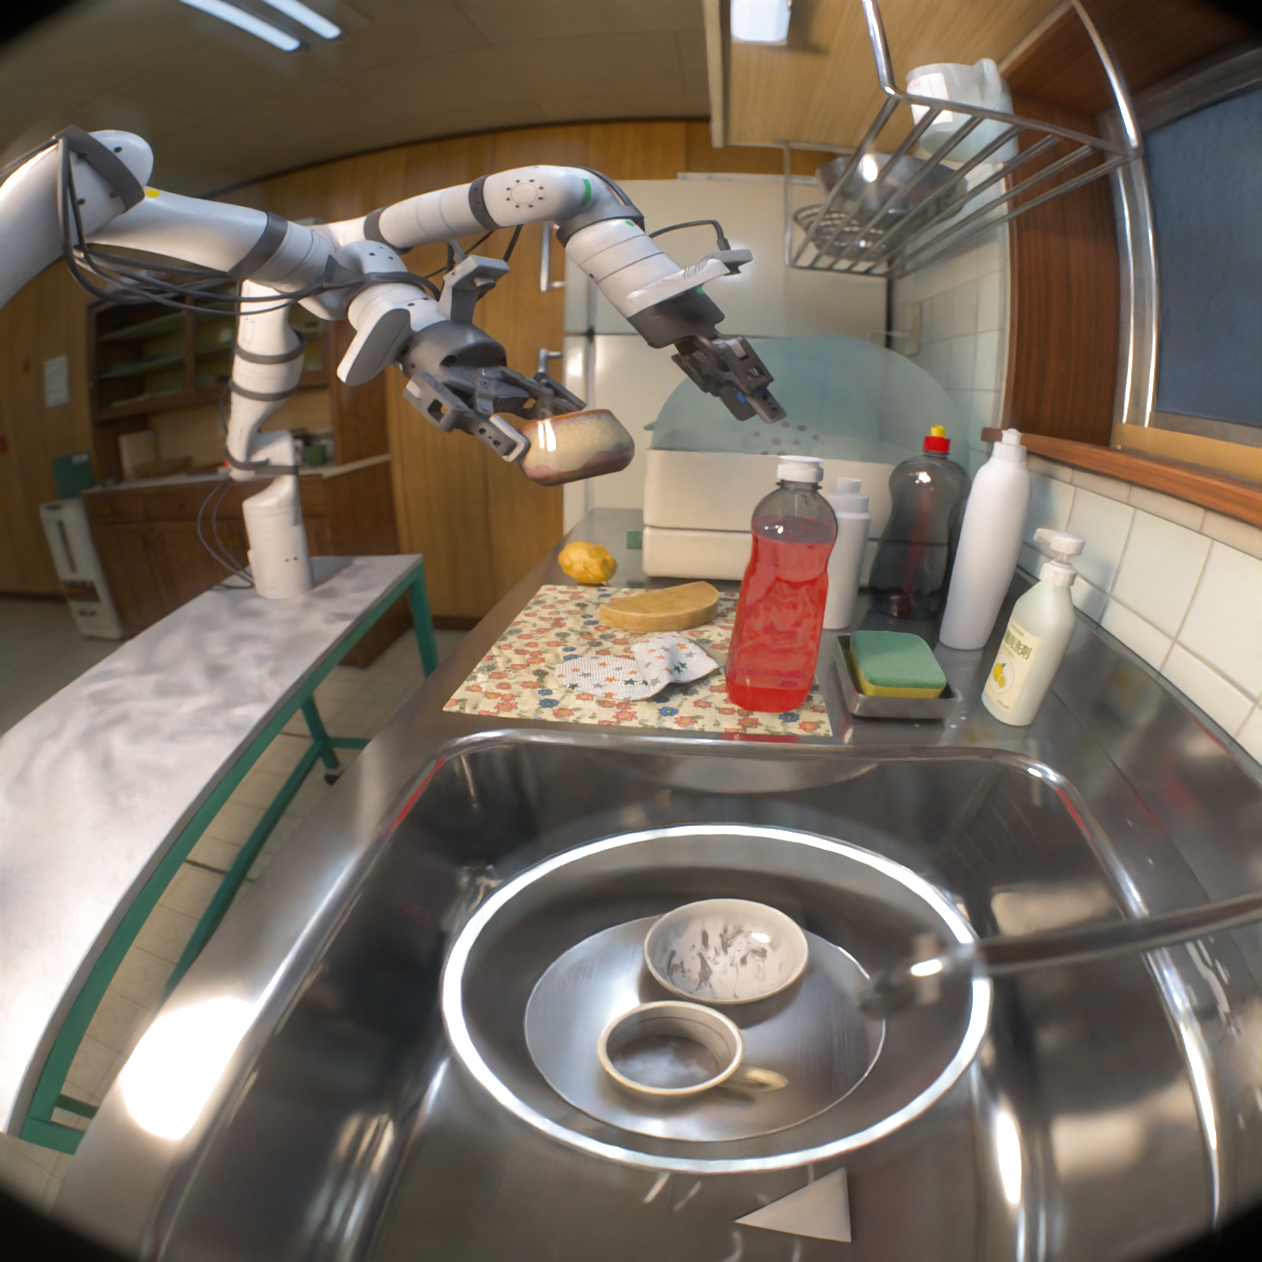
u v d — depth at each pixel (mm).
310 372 1662
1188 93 189
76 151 125
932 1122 236
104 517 1865
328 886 291
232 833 1221
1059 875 344
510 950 371
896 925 384
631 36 762
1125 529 434
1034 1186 138
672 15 643
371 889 311
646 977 401
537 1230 154
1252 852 222
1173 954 209
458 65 869
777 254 1074
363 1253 101
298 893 281
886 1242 124
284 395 684
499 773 474
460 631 2454
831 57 419
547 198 380
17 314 1761
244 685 634
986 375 698
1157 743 351
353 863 314
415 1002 336
